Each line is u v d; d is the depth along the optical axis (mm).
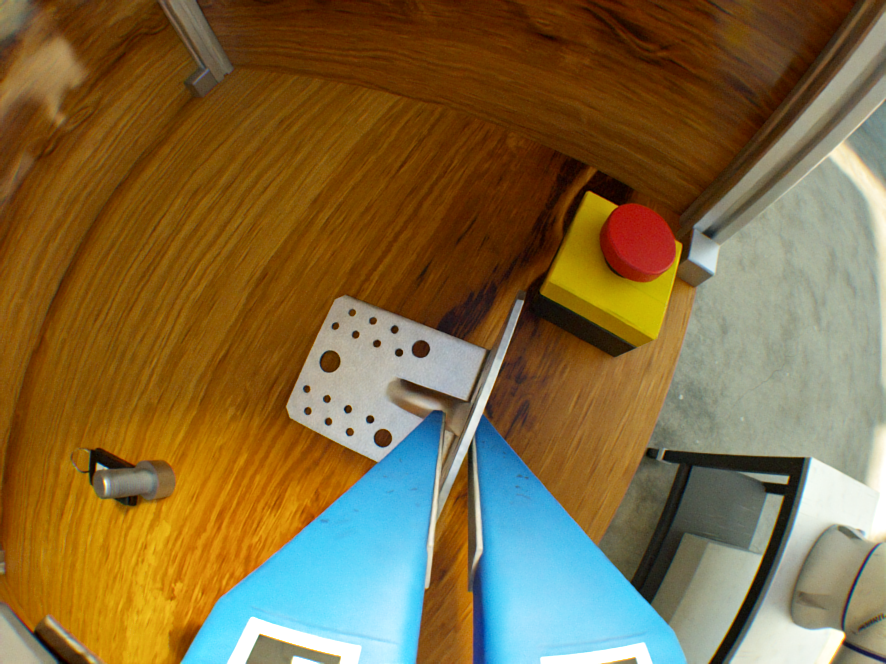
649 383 208
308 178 260
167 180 277
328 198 253
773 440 858
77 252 267
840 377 881
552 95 209
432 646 170
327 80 296
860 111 60
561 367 214
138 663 152
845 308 955
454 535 191
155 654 158
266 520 195
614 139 214
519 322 222
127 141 268
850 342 913
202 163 277
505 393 211
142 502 198
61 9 94
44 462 205
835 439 819
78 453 208
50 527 185
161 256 252
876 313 932
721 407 907
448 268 233
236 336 228
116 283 249
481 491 82
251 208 256
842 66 52
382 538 62
